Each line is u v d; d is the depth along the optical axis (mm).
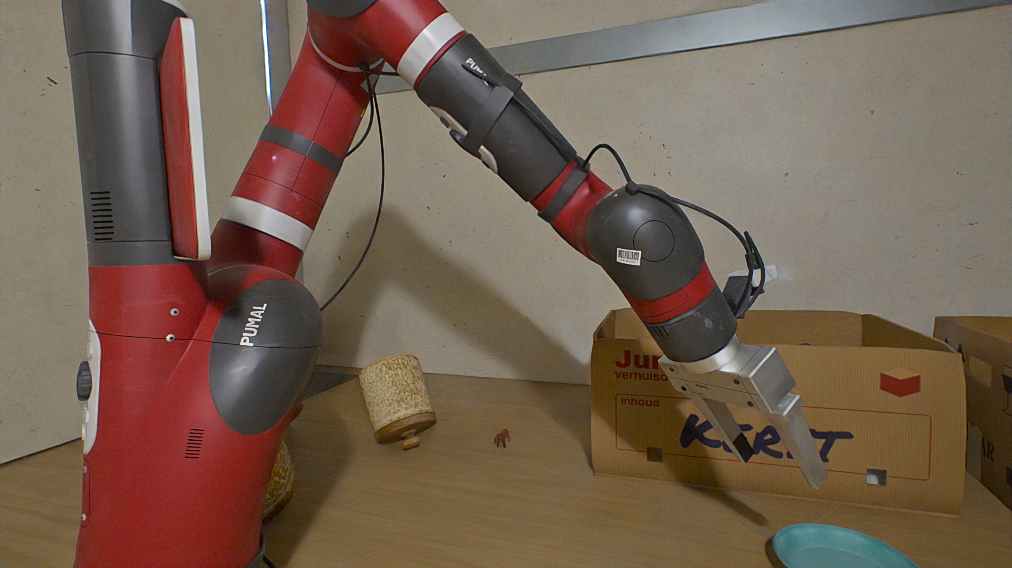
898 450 737
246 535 440
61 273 1064
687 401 817
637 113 1299
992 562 632
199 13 1354
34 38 1022
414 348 1579
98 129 390
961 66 1075
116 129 391
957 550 656
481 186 1460
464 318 1512
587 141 1347
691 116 1257
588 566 636
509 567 638
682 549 666
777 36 1169
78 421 1094
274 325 445
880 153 1133
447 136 1483
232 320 437
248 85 1500
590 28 1321
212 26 1390
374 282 1609
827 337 1079
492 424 1125
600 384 854
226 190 1430
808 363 762
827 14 1133
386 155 1557
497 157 587
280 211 628
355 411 1234
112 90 388
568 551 667
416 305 1564
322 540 706
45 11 1039
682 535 697
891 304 1149
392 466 929
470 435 1065
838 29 1141
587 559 650
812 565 620
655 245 464
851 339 1067
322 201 678
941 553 651
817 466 518
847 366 747
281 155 636
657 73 1275
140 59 395
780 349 771
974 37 1064
